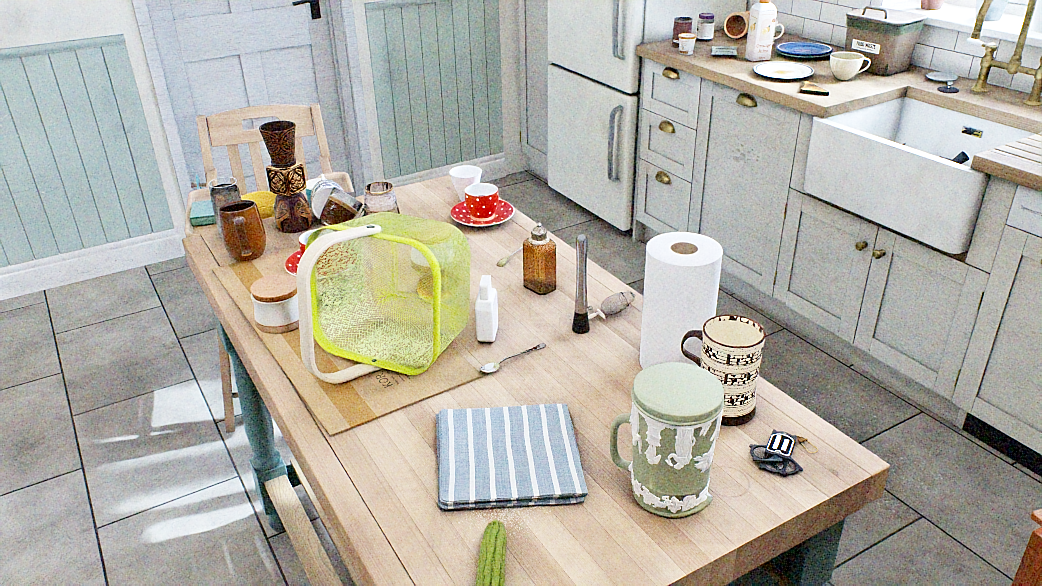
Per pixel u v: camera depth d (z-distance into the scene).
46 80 3.325
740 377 1.303
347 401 1.419
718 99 3.178
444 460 1.266
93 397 2.971
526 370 1.492
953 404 2.713
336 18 3.873
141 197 3.698
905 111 2.922
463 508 1.203
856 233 2.782
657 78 3.451
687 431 1.087
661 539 1.145
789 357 3.083
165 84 3.542
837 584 2.198
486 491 1.207
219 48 3.755
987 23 2.857
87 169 3.538
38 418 2.877
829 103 2.737
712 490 1.224
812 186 2.823
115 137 3.540
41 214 3.523
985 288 2.440
